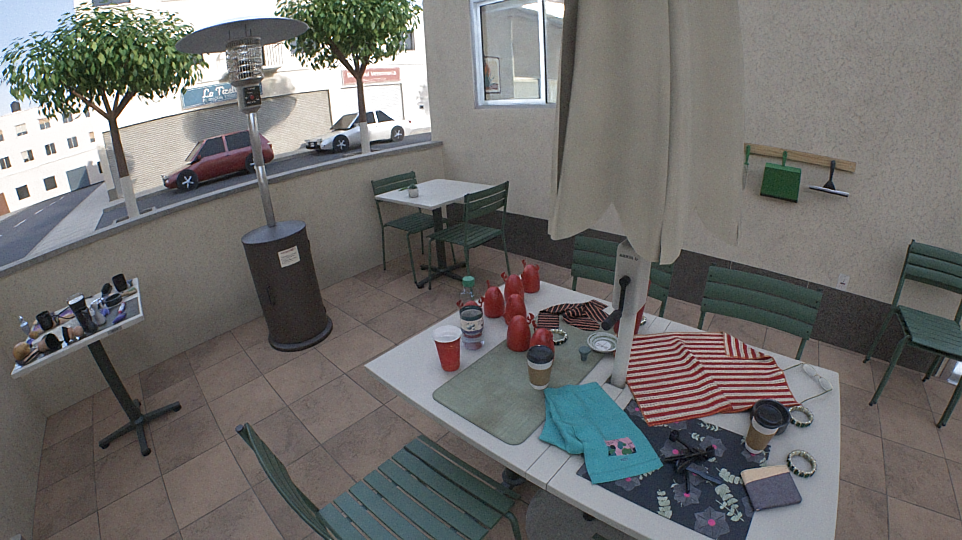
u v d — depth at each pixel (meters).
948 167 1.278
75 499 1.159
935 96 1.214
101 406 1.786
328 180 3.067
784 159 1.920
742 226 2.312
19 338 1.443
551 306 1.319
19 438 1.191
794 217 2.049
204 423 1.776
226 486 1.424
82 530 1.031
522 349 1.111
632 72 0.564
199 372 2.190
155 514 1.211
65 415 1.655
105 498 1.215
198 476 1.449
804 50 1.645
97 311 1.292
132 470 1.401
